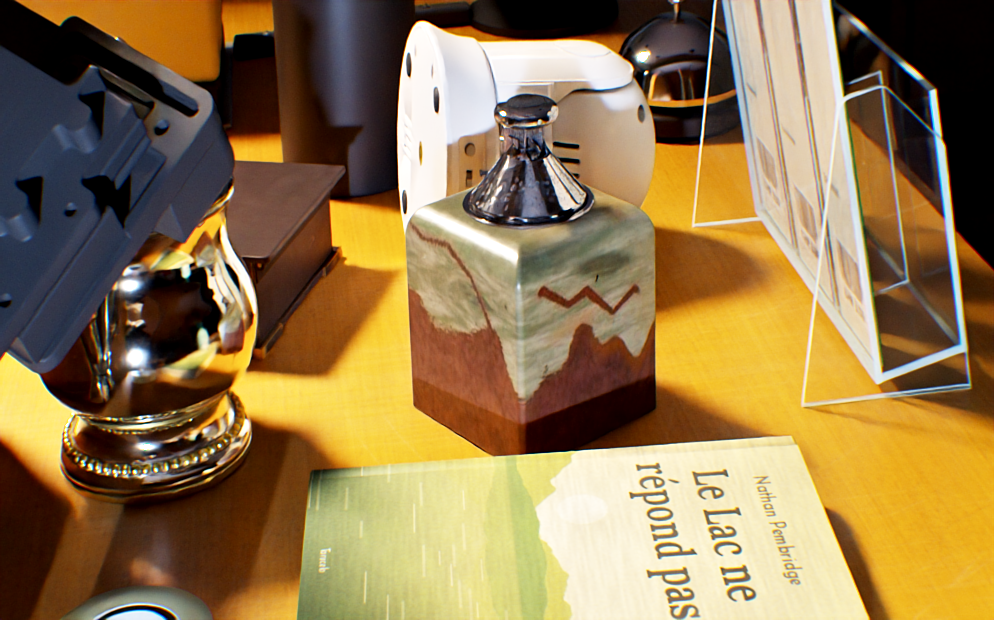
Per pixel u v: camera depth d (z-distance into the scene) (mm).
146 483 685
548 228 690
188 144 374
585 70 839
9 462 722
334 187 961
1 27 417
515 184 698
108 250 365
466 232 697
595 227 696
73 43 401
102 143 364
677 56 1011
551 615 565
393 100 957
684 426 720
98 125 364
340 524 621
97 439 695
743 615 560
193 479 690
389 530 616
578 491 632
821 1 698
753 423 719
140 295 665
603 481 638
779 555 589
